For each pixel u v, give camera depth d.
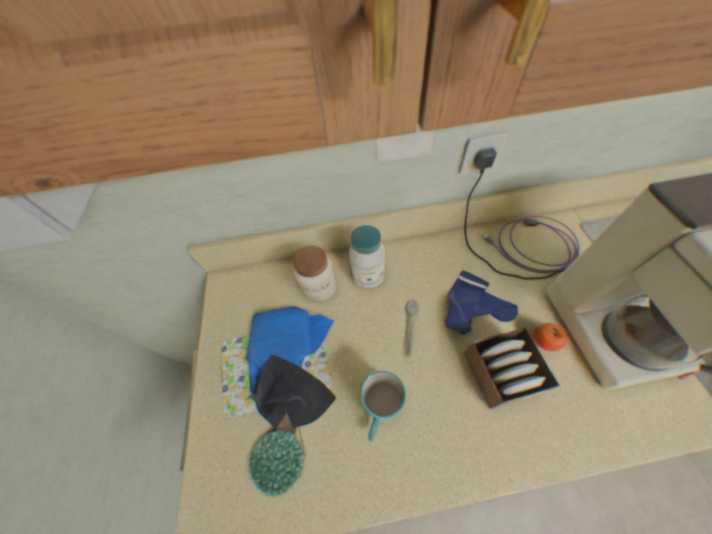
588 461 0.531
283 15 0.160
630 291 0.563
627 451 0.536
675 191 0.420
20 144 0.183
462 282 0.736
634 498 1.203
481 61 0.192
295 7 0.155
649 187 0.434
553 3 0.172
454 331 0.673
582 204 0.847
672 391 0.585
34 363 0.742
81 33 0.152
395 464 0.543
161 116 0.185
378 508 0.510
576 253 0.770
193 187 0.592
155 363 1.175
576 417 0.569
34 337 0.753
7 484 0.646
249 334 0.693
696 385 0.588
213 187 0.600
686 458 1.265
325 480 0.535
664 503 1.190
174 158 0.209
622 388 0.592
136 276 0.784
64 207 0.460
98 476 0.855
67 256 0.683
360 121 0.211
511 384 0.535
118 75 0.163
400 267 0.774
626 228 0.478
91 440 0.854
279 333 0.669
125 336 1.039
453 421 0.576
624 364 0.569
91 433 0.857
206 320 0.720
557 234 0.806
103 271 0.746
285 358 0.644
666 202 0.415
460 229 0.832
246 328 0.703
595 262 0.549
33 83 0.160
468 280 0.739
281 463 0.543
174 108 0.182
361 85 0.191
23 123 0.174
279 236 0.728
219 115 0.190
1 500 0.631
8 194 0.208
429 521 1.197
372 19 0.132
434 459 0.544
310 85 0.185
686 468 1.247
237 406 0.609
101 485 0.859
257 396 0.591
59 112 0.173
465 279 0.741
